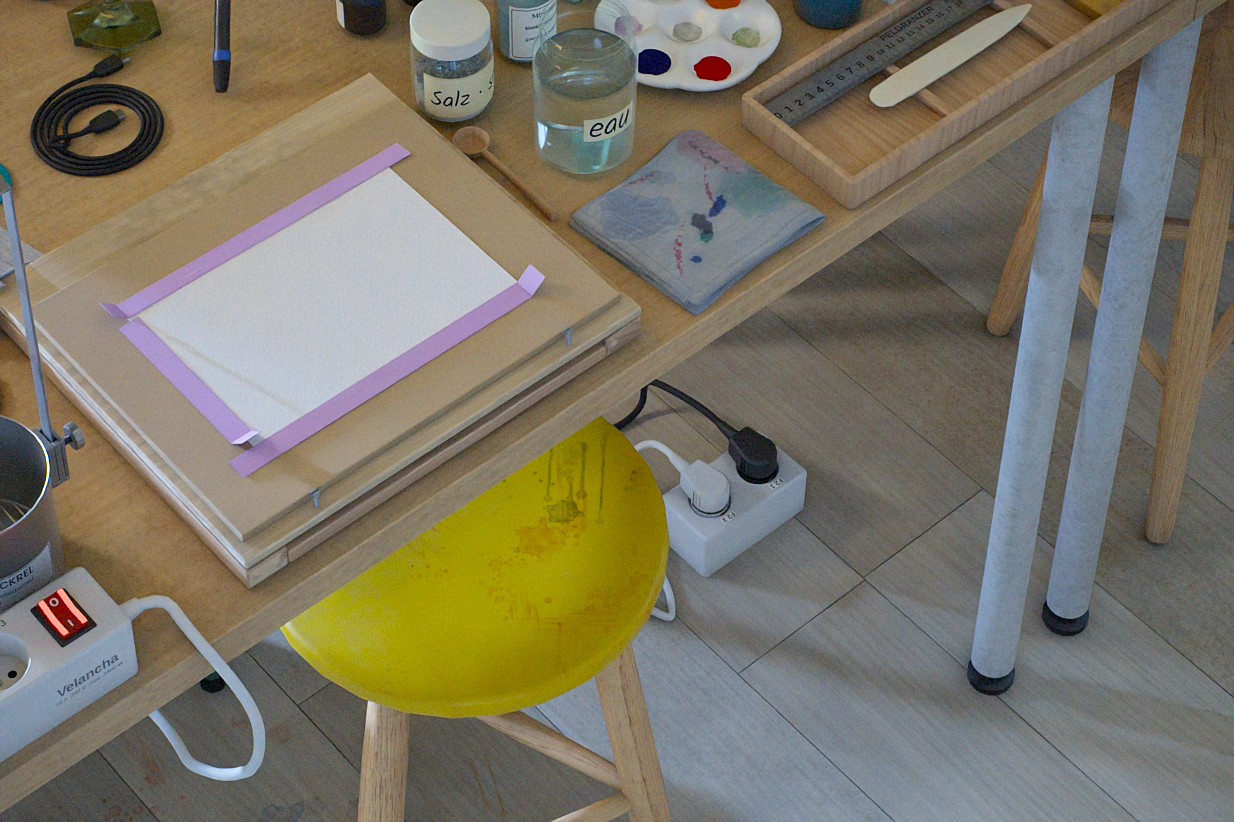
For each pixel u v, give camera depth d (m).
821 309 2.940
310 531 1.724
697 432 2.824
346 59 2.033
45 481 1.689
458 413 1.770
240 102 2.001
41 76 2.016
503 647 2.062
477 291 1.831
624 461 2.181
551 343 1.809
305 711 2.591
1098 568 2.715
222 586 1.712
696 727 2.585
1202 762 2.567
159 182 1.946
